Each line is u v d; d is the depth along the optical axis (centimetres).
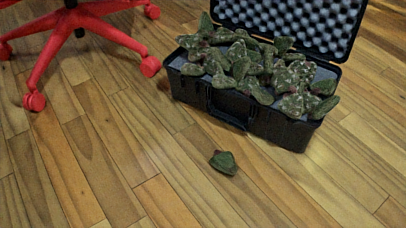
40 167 81.9
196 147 88.5
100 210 73.8
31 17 143.3
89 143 88.6
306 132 78.5
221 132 92.5
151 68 105.7
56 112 97.1
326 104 73.3
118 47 123.1
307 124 75.7
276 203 76.3
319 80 90.5
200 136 91.3
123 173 81.7
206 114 97.6
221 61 87.5
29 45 125.2
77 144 88.2
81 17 108.0
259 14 99.8
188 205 75.7
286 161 85.4
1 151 85.2
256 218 73.4
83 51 121.3
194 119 96.0
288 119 76.9
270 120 83.0
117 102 100.8
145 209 74.6
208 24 103.9
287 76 78.9
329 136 91.8
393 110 100.2
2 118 94.7
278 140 87.0
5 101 100.4
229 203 76.2
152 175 81.6
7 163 82.2
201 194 77.9
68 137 89.9
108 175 81.1
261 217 73.6
